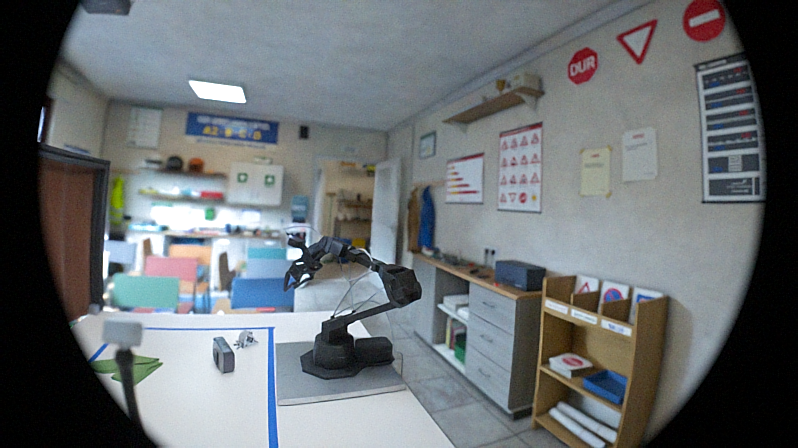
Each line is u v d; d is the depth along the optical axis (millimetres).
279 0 2010
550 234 2234
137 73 3285
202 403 703
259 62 3015
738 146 1191
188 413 651
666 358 1389
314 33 2441
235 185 4648
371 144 5715
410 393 854
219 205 4729
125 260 2801
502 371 1955
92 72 3181
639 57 1690
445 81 3285
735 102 1205
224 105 4555
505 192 2715
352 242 7006
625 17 1776
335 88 3669
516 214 2578
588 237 1943
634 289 1599
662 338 1406
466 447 1642
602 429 1520
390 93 3740
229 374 861
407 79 3288
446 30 2309
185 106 4586
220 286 2173
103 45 2542
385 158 5799
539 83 2450
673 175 1491
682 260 1405
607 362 1681
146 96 4155
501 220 2743
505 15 2062
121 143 4244
